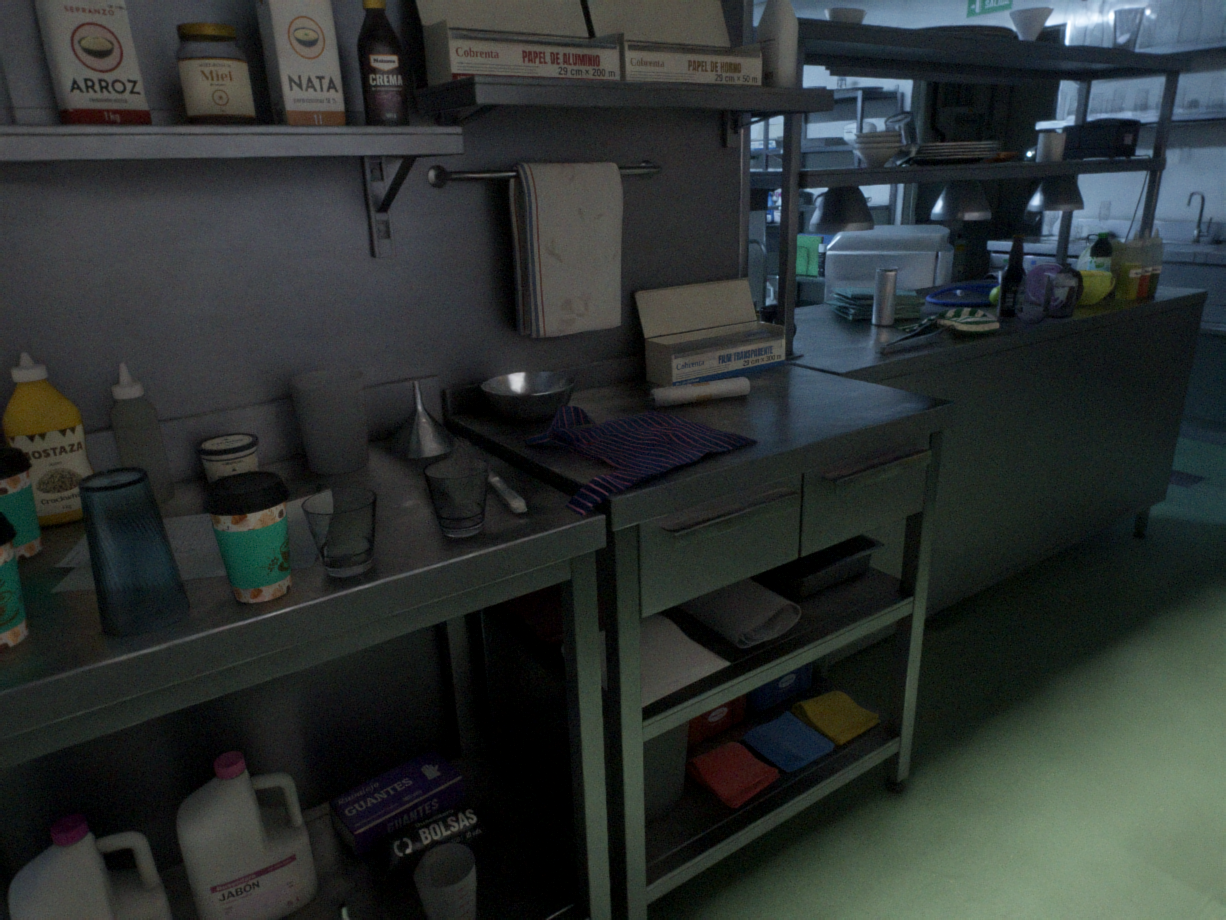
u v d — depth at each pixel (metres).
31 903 1.166
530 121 1.559
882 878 1.647
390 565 1.029
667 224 1.796
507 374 1.668
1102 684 2.231
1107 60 2.407
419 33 1.406
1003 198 8.417
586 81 1.341
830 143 5.862
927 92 7.453
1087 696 2.183
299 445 1.442
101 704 0.848
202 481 1.341
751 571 1.386
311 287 1.412
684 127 1.758
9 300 1.183
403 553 1.061
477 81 1.241
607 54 1.460
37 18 1.122
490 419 1.560
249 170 1.313
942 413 1.563
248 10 1.258
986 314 2.272
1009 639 2.454
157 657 0.867
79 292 1.227
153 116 1.213
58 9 1.014
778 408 1.572
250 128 1.087
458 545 1.079
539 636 1.580
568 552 1.141
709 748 1.788
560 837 1.775
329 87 1.222
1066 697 2.182
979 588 2.416
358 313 1.468
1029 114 8.031
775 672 1.498
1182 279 3.963
